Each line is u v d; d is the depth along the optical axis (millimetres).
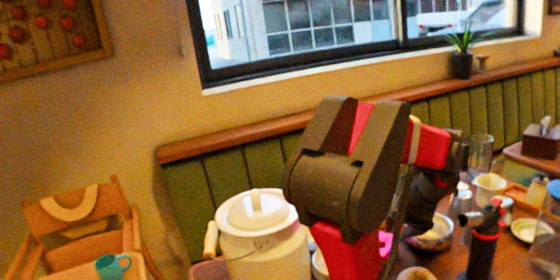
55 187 1088
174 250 1331
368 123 292
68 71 1007
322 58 1519
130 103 1114
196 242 1186
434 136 409
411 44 1642
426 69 1551
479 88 1585
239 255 588
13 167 1015
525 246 678
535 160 1042
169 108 1171
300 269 622
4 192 1023
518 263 636
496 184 843
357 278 330
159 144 1193
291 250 593
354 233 286
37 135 1021
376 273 358
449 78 1613
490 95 1615
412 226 583
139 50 1077
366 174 265
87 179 1125
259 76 1385
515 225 729
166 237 1302
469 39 1472
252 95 1272
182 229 1165
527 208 794
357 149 284
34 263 890
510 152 1131
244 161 1227
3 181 1013
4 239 1060
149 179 1213
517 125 1738
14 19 895
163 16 1074
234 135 1180
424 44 1673
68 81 1016
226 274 765
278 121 1268
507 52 1755
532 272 604
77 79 1025
